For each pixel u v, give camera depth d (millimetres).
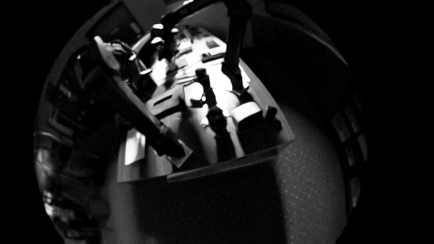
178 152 392
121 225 1205
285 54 1031
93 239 967
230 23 197
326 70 483
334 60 295
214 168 416
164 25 247
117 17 732
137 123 266
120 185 1467
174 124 515
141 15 892
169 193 1196
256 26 1182
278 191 869
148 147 516
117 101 204
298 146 936
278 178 913
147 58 978
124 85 209
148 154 501
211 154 411
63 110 1395
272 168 968
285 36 771
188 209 1070
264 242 708
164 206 1153
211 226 939
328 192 612
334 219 422
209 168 422
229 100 473
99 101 1797
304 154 883
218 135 419
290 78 1238
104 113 2150
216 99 496
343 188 501
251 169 691
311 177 773
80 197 1887
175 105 528
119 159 563
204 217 995
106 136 2129
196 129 468
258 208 876
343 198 452
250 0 721
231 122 432
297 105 1078
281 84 1252
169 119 537
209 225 948
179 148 393
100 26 698
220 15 1151
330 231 379
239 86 448
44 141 2089
